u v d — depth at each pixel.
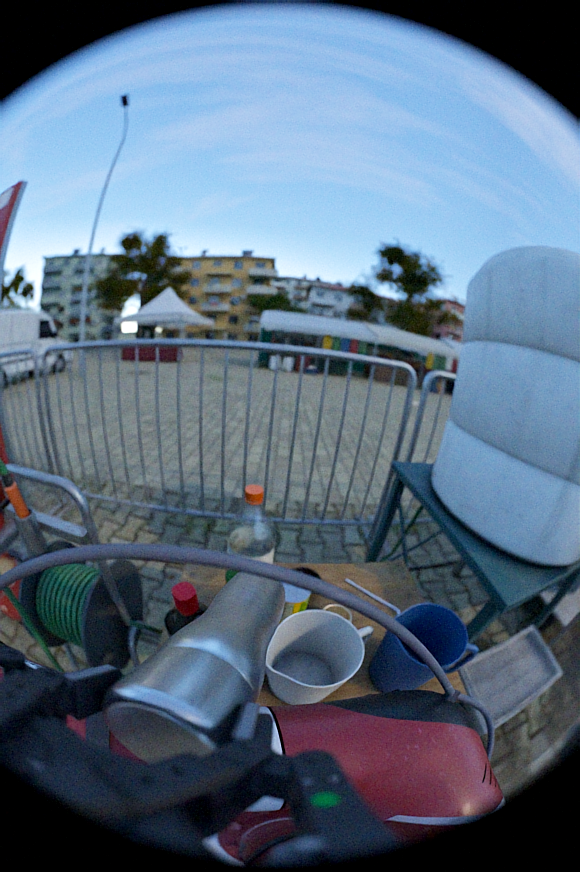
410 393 1.227
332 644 0.368
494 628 0.783
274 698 0.312
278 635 0.339
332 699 0.309
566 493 0.323
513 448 0.434
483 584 0.398
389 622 0.114
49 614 0.354
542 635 0.603
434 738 0.068
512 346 0.419
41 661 0.451
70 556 0.089
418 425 1.285
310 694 0.251
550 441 0.351
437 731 0.073
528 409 0.394
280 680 0.262
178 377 1.180
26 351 1.050
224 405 1.235
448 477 0.648
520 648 0.448
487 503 0.493
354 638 0.323
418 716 0.093
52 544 0.480
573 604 0.546
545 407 0.356
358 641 0.311
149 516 1.545
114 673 0.071
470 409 0.572
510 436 0.440
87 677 0.054
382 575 0.634
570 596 0.604
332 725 0.100
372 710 0.111
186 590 0.320
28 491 1.425
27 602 0.333
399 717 0.097
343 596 0.112
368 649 0.417
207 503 1.789
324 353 1.155
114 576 0.490
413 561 1.356
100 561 0.400
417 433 1.300
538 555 0.370
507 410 0.447
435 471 0.758
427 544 1.501
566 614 0.518
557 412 0.332
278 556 1.379
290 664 0.384
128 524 1.426
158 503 1.695
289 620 0.350
